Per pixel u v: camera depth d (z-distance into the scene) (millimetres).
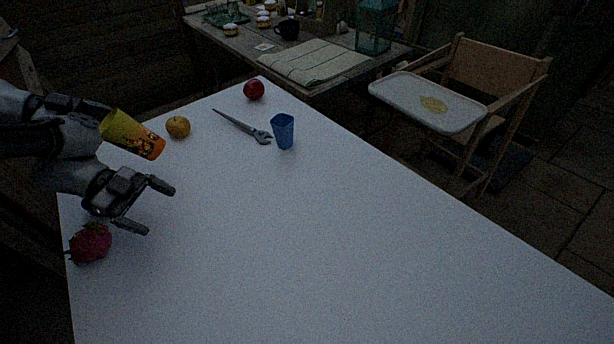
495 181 1582
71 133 456
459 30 1833
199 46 2510
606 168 1680
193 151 868
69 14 1876
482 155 1729
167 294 549
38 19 1800
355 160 788
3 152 374
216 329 498
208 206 704
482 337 461
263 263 582
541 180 1649
